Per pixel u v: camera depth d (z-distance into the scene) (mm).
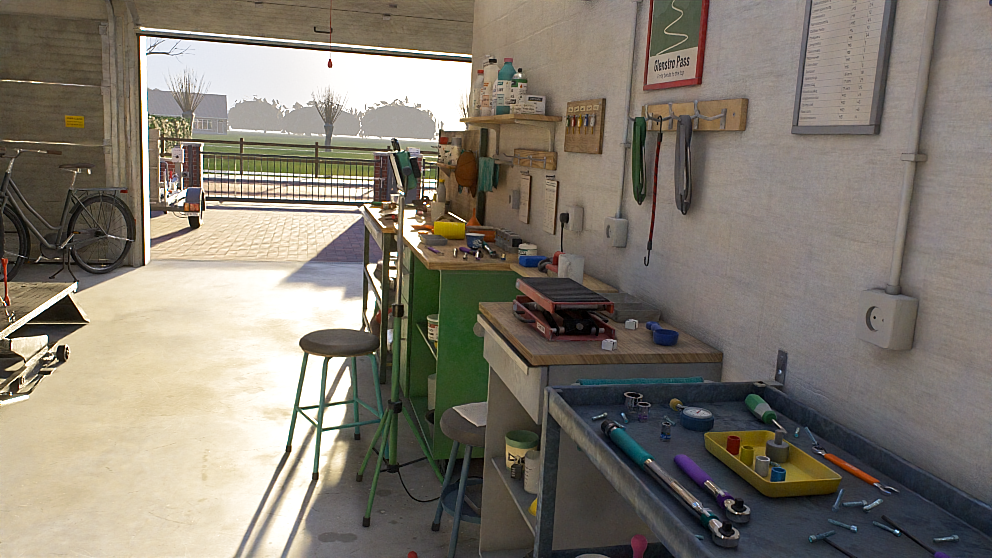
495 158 4046
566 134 2904
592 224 2673
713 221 1883
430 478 3137
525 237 3480
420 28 7308
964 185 1168
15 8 6848
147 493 2875
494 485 2349
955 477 1178
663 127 2111
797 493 1156
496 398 2301
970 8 1162
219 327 5316
